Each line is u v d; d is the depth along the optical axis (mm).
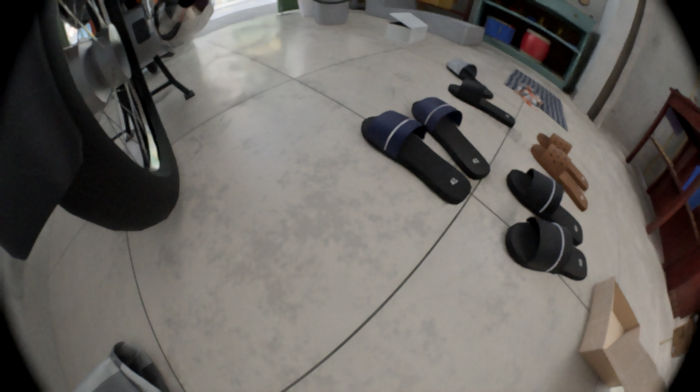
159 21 127
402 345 234
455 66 689
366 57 731
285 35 938
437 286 282
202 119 478
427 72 694
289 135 441
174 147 416
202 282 259
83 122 54
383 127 390
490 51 1190
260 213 333
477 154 418
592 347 150
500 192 388
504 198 380
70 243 216
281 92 547
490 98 624
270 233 315
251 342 222
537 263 267
